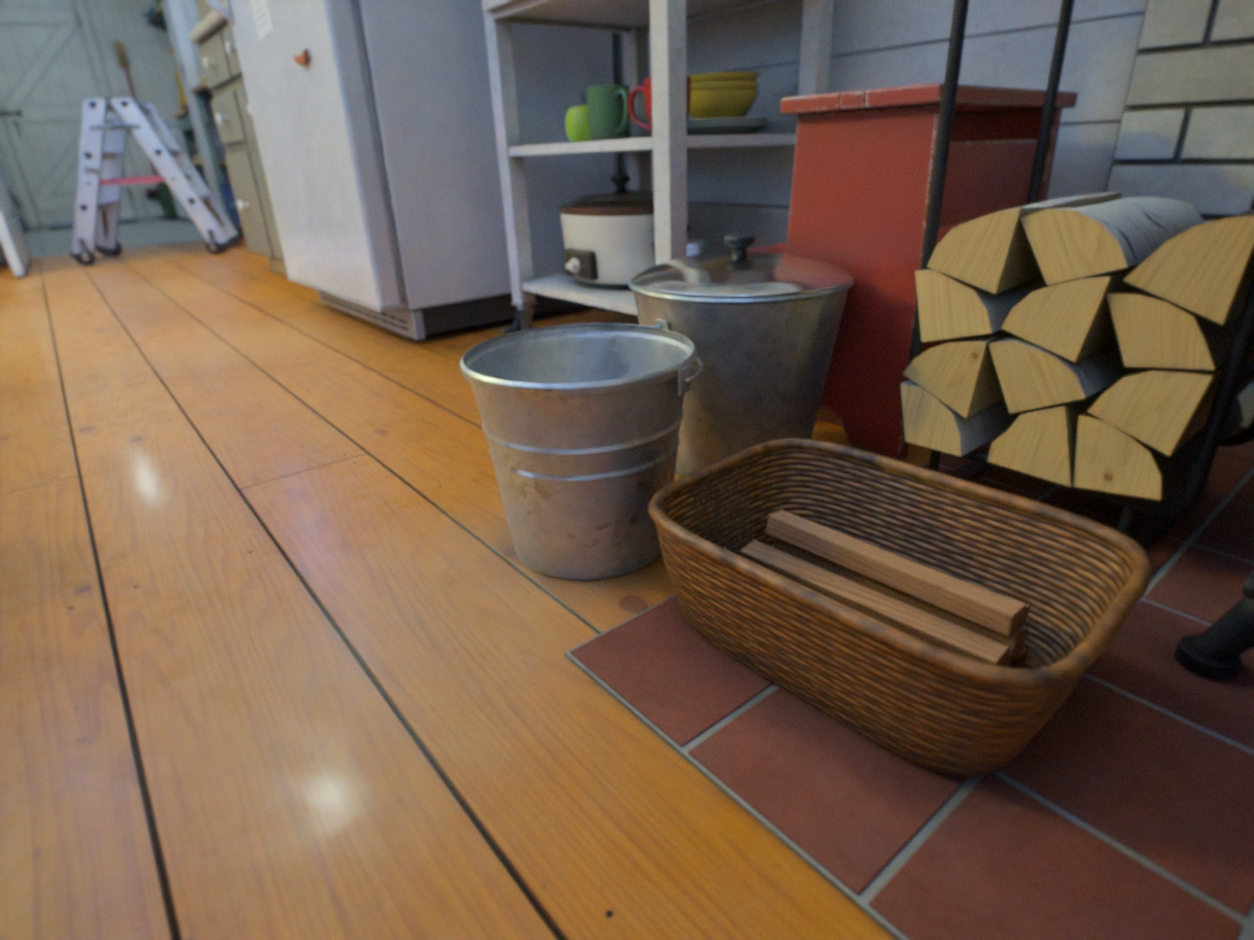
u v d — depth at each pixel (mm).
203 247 4135
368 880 425
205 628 667
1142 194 1012
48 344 1860
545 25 1480
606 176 1853
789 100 904
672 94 1097
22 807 482
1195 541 732
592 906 406
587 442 635
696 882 417
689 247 1798
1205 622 612
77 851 449
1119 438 646
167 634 660
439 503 895
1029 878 404
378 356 1591
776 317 780
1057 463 692
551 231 1800
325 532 835
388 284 1578
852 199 898
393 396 1313
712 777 482
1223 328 607
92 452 1108
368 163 1473
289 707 565
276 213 2018
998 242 666
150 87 7061
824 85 1306
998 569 602
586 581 718
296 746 527
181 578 751
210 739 536
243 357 1635
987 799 455
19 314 2310
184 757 520
